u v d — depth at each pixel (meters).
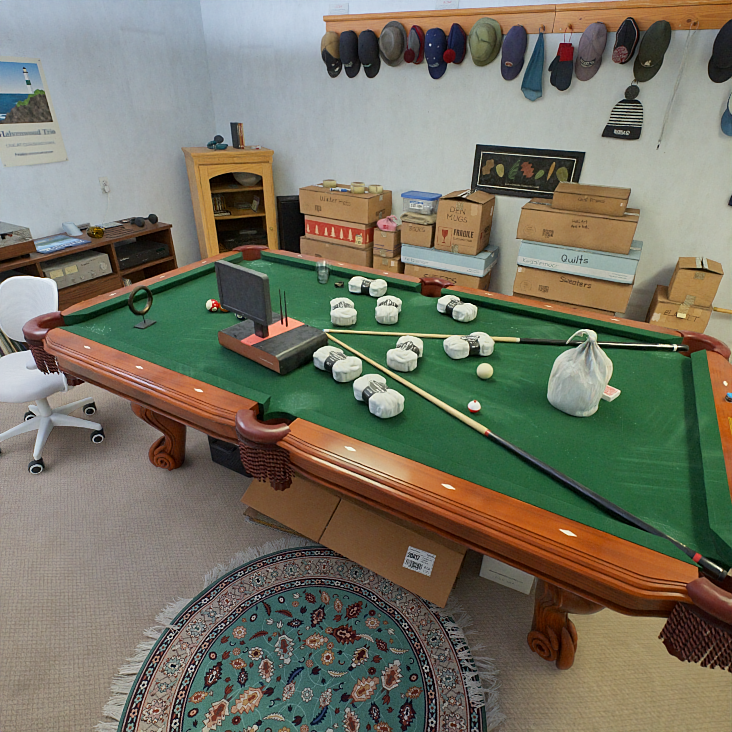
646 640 1.635
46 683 1.474
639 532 1.040
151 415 2.069
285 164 4.103
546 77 2.924
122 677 1.494
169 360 1.644
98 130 3.387
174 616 1.664
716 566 0.981
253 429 1.314
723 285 2.950
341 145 3.775
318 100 3.704
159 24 3.579
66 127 3.198
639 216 3.006
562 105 2.947
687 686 1.510
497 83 3.065
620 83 2.763
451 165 3.430
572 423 1.449
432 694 1.467
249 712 1.414
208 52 3.990
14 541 1.927
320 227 3.725
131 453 2.404
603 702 1.464
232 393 1.475
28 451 2.399
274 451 1.323
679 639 0.978
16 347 2.888
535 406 1.523
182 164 4.076
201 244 4.126
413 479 1.166
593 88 2.835
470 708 1.432
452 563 1.682
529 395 1.578
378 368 1.698
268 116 3.979
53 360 1.847
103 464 2.329
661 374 1.719
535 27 2.827
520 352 1.841
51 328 1.937
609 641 1.629
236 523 2.033
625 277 2.750
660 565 0.967
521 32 2.808
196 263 2.552
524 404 1.532
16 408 2.712
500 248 3.520
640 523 1.080
